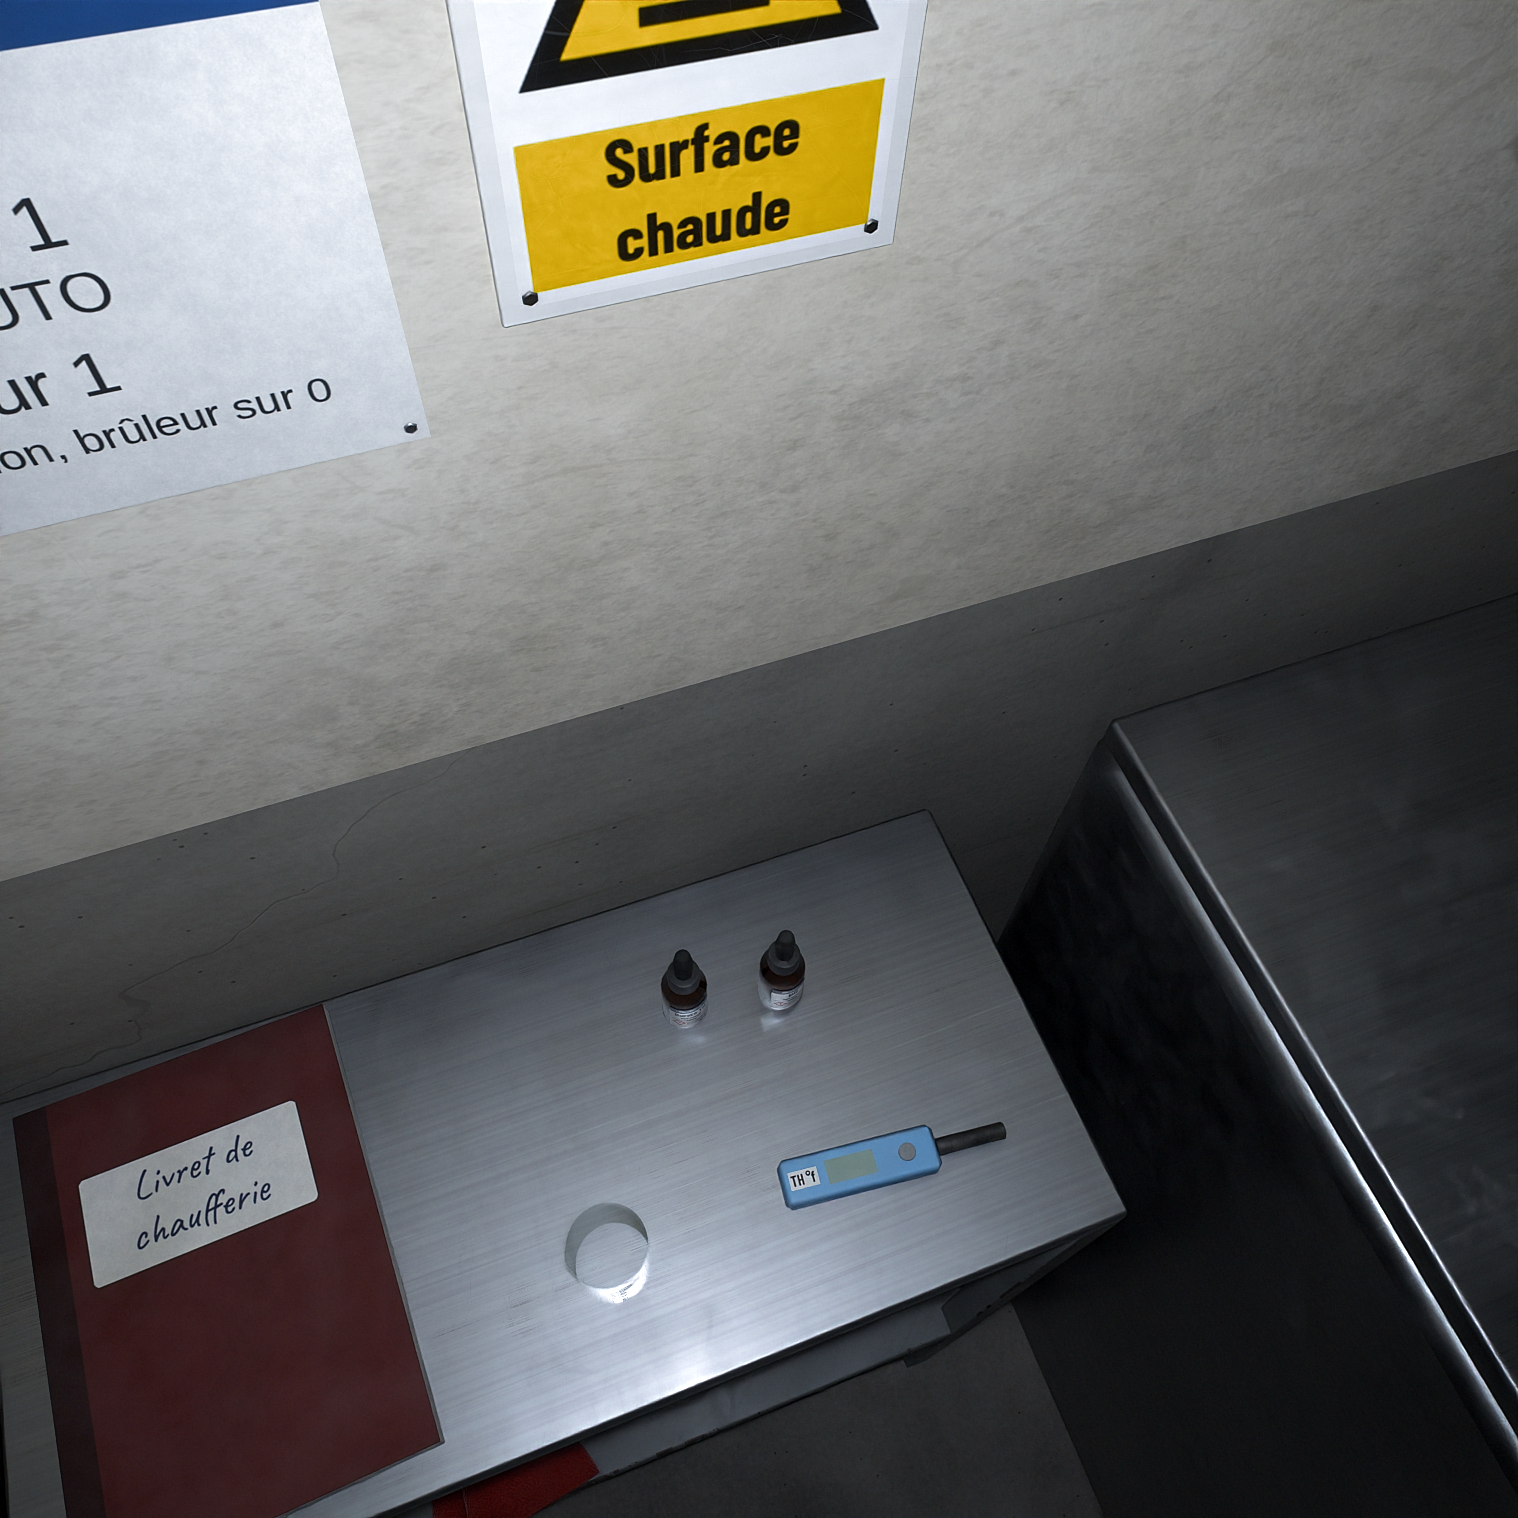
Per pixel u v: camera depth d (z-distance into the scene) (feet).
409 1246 2.733
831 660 2.589
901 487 2.198
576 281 1.589
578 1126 2.877
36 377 1.447
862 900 3.190
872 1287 2.722
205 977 2.754
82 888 2.319
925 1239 2.777
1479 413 2.693
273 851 2.442
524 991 3.037
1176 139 1.768
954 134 1.630
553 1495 4.032
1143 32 1.603
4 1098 2.887
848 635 2.533
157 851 2.307
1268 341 2.225
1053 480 2.342
